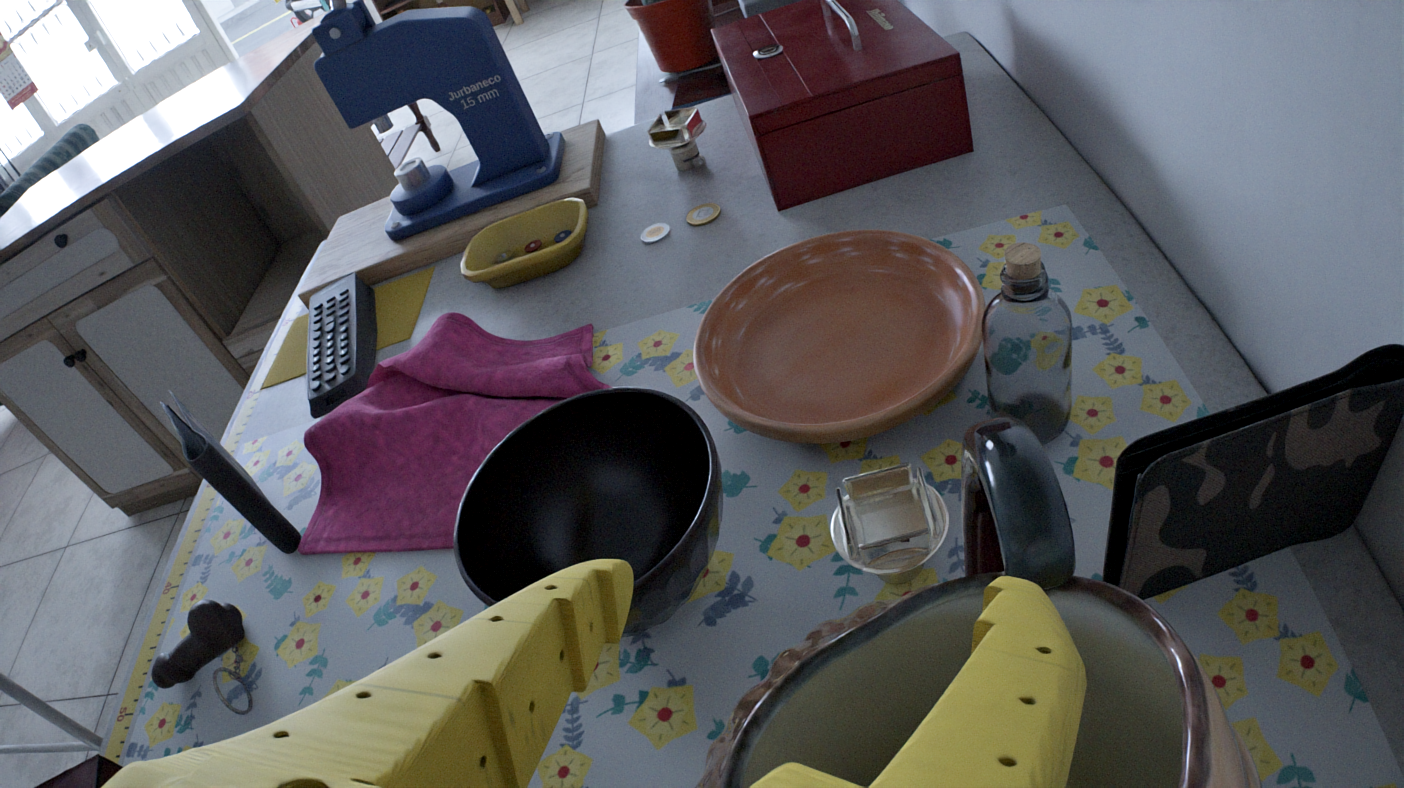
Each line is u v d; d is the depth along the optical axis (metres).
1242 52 0.285
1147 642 0.158
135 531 2.013
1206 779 0.113
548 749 0.337
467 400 0.489
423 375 0.507
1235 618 0.279
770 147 0.537
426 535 0.448
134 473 1.924
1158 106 0.383
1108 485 0.341
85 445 1.839
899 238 0.464
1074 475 0.351
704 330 0.459
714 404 0.418
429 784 0.068
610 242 0.615
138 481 1.947
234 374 1.713
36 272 1.462
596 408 0.381
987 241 0.481
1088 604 0.169
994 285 0.452
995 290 0.449
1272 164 0.291
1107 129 0.463
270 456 0.564
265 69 1.440
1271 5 0.252
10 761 1.526
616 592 0.109
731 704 0.328
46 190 1.687
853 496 0.340
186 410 0.494
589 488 0.394
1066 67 0.497
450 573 0.427
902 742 0.257
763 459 0.416
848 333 0.446
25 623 1.897
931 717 0.070
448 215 0.686
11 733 1.595
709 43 0.993
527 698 0.087
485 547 0.356
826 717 0.228
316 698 0.393
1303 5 0.232
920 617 0.194
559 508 0.390
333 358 0.582
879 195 0.550
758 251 0.546
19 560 2.148
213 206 1.692
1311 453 0.246
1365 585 0.266
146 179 1.481
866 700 0.235
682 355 0.493
